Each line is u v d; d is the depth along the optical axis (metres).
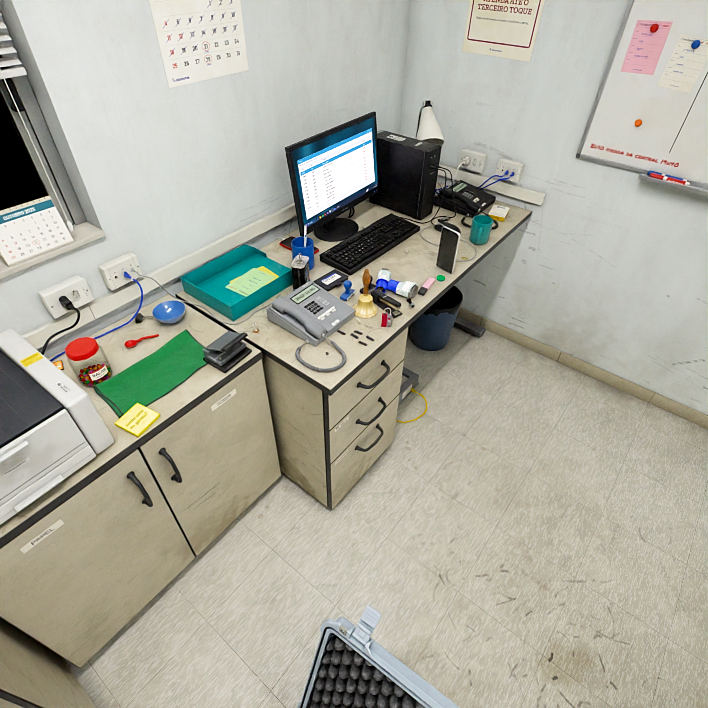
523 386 2.271
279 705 1.331
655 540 1.705
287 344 1.377
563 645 1.451
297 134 1.745
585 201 1.905
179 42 1.256
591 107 1.717
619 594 1.565
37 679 1.033
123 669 1.391
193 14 1.253
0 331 1.220
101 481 1.086
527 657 1.426
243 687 1.362
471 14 1.802
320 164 1.622
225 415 1.355
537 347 2.432
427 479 1.882
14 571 1.001
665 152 1.640
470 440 2.028
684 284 1.838
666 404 2.148
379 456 1.921
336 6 1.625
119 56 1.157
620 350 2.157
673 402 2.121
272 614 1.507
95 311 1.388
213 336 1.400
